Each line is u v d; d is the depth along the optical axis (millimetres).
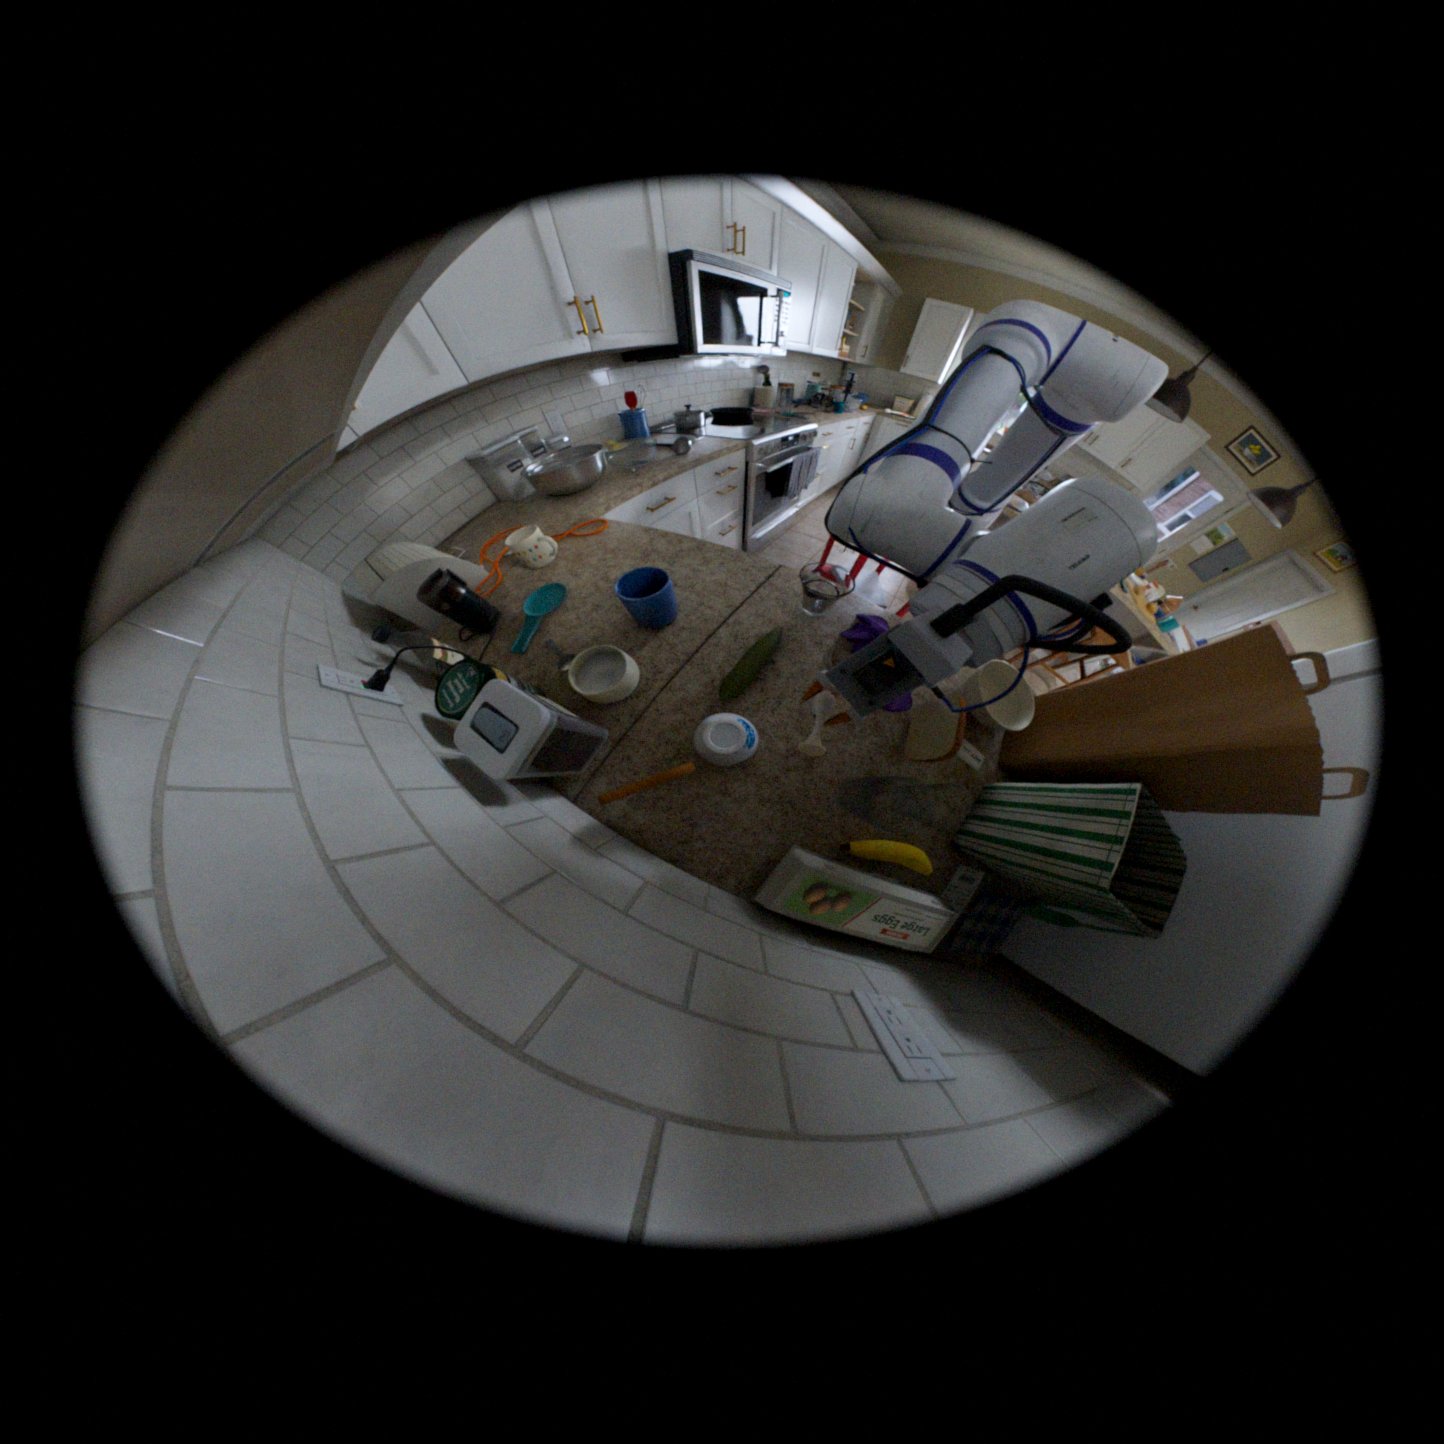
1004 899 275
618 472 629
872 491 189
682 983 121
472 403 264
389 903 63
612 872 236
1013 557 108
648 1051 56
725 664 408
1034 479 628
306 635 146
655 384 573
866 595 1150
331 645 187
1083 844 137
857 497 199
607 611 441
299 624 141
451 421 274
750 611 435
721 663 408
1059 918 165
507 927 102
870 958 230
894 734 375
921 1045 73
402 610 350
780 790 356
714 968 149
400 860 91
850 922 240
